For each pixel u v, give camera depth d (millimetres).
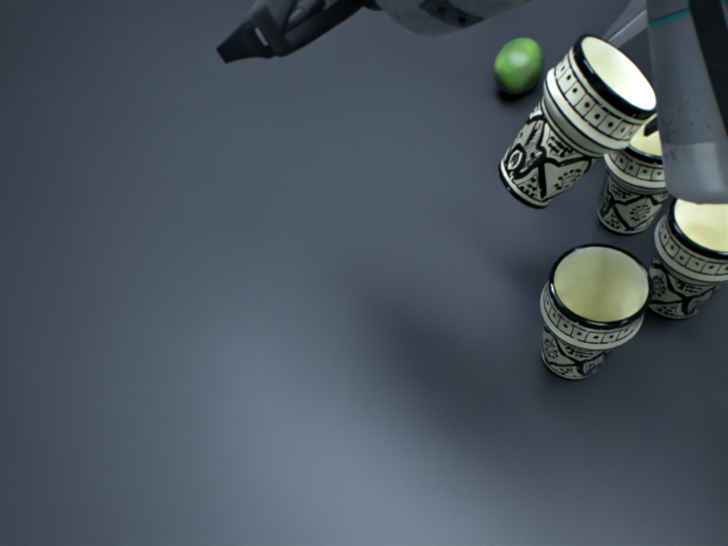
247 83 765
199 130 727
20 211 672
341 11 345
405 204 670
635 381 565
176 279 627
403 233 652
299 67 778
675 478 522
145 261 638
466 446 537
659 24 303
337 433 545
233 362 581
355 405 558
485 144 710
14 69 781
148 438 546
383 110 739
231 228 658
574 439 539
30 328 602
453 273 626
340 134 722
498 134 717
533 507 511
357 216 663
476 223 656
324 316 604
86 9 837
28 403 564
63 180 693
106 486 526
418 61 780
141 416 556
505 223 655
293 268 632
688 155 315
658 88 322
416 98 748
